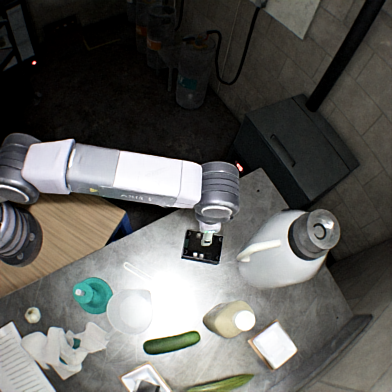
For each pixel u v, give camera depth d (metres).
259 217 0.798
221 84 2.063
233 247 0.750
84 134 1.882
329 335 0.664
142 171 0.312
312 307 0.699
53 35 2.088
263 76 1.593
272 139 1.161
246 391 0.578
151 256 0.712
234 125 2.078
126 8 2.589
